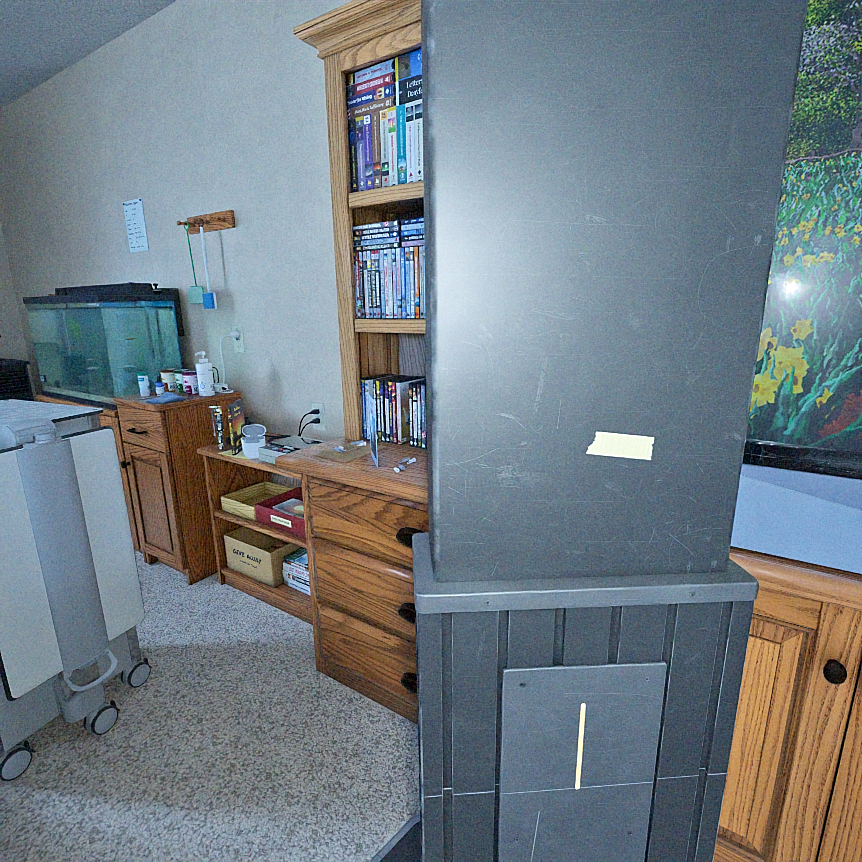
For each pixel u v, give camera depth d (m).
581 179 0.327
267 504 1.989
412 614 1.269
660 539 0.392
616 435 0.370
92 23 2.190
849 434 0.741
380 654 1.413
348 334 1.510
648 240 0.338
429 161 0.324
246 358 2.265
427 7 0.303
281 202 1.946
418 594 0.379
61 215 2.948
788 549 0.810
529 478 0.376
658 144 0.324
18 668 1.165
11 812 1.190
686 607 0.391
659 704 0.410
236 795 1.222
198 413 2.080
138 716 1.464
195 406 2.066
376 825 1.147
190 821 1.162
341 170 1.399
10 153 3.149
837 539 0.771
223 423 2.182
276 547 2.306
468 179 0.324
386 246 1.405
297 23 1.730
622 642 0.397
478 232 0.332
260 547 2.273
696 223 0.337
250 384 2.288
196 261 2.321
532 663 0.398
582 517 0.385
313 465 1.360
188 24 2.028
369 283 1.461
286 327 2.077
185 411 2.033
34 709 1.300
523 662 0.397
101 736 1.398
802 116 0.698
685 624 0.395
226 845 1.109
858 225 0.689
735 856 0.960
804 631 0.826
